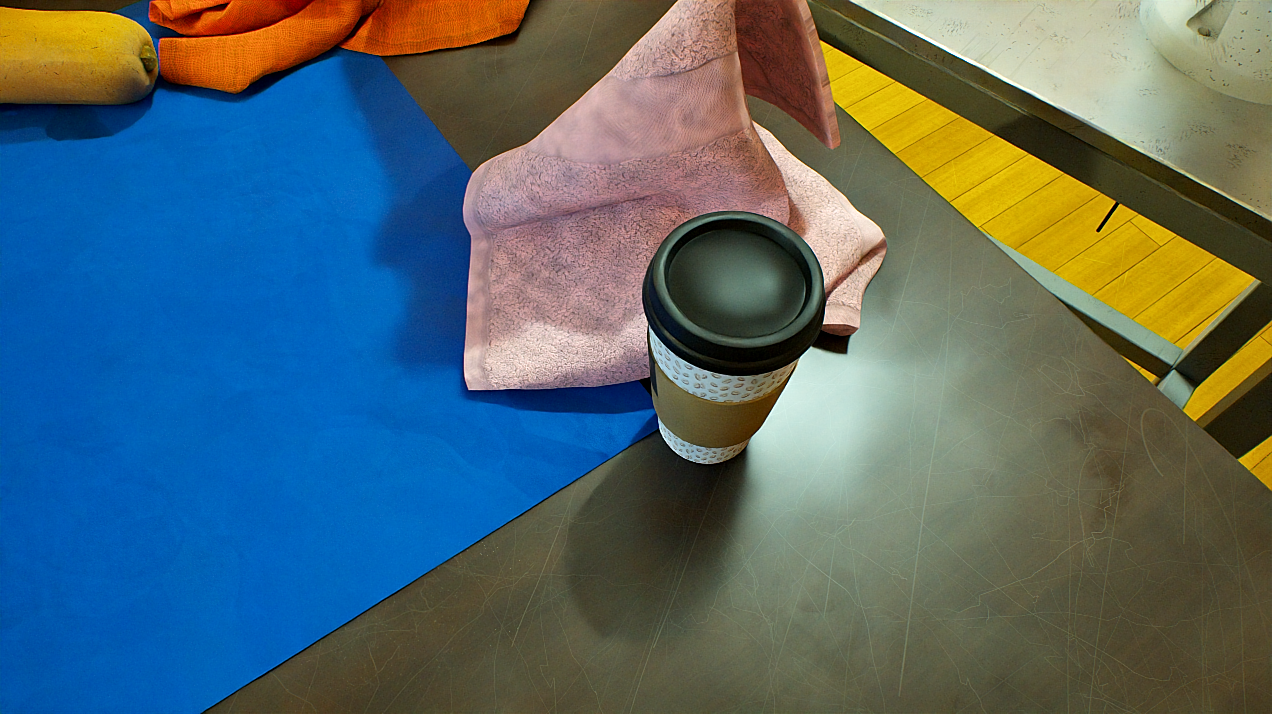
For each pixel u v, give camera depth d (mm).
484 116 498
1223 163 574
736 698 340
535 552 370
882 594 361
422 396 406
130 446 393
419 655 348
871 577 364
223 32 517
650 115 354
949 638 351
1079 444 394
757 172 390
